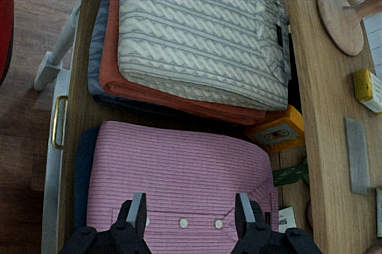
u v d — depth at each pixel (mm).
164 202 474
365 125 572
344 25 579
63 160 526
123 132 468
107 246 172
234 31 539
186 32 484
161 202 471
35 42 1307
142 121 605
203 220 494
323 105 503
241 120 629
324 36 565
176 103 554
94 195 432
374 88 573
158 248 447
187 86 497
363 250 476
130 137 472
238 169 558
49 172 1040
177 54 464
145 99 539
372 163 554
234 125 671
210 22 516
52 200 1023
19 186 1141
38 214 1154
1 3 259
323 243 435
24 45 1276
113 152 449
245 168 567
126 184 446
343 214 465
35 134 1223
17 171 1150
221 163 542
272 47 584
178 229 470
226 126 670
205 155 529
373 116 602
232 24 541
